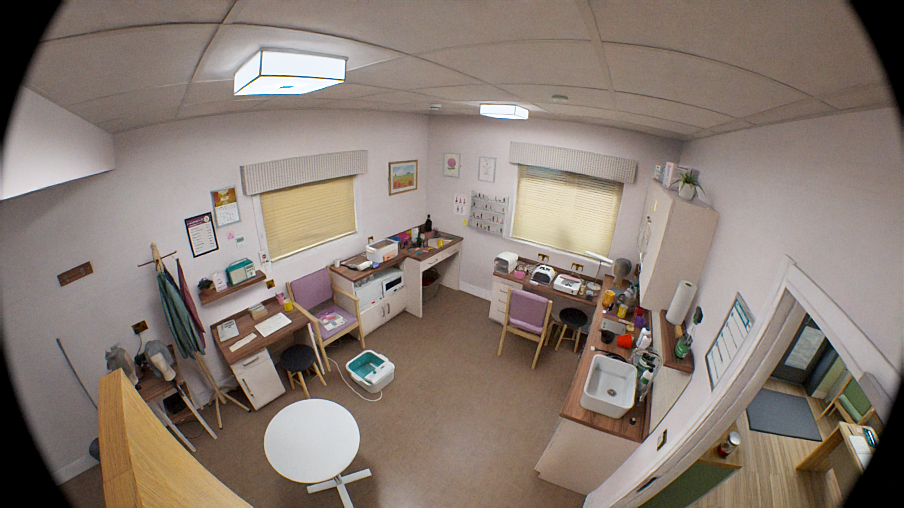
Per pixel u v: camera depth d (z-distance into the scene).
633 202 2.662
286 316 2.269
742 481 1.054
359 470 1.673
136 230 1.203
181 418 1.264
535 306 2.606
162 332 1.464
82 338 0.763
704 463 0.876
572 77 0.913
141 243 1.256
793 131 0.406
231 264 2.012
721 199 1.079
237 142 1.800
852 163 0.169
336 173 2.640
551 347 3.173
